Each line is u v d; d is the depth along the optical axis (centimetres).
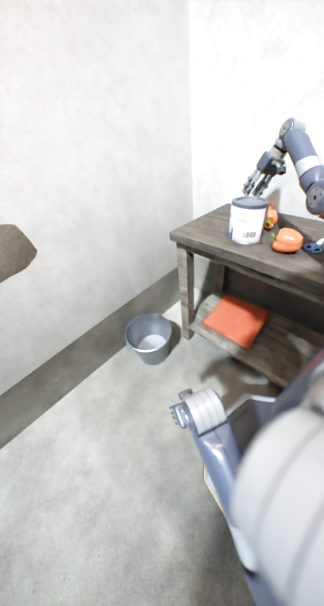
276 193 84.0
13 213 56.9
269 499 8.1
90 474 80.1
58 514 69.9
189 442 86.7
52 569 58.2
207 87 77.1
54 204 65.0
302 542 6.4
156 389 109.2
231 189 98.7
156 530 64.5
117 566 58.0
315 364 16.5
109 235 88.4
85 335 103.5
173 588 53.2
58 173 61.4
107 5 48.3
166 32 63.1
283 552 6.8
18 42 40.3
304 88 57.2
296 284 52.5
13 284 66.0
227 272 131.8
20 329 74.6
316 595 5.5
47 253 70.8
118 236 92.4
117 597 52.7
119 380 115.7
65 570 57.9
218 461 25.2
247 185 73.6
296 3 47.2
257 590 18.5
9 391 81.3
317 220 77.3
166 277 136.4
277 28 52.8
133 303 122.3
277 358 96.5
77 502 72.6
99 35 50.6
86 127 60.7
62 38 45.5
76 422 98.4
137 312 129.2
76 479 78.9
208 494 71.1
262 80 63.4
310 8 46.1
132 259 105.8
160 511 68.7
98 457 85.2
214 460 25.5
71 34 46.3
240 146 82.9
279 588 6.8
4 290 64.4
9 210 55.8
